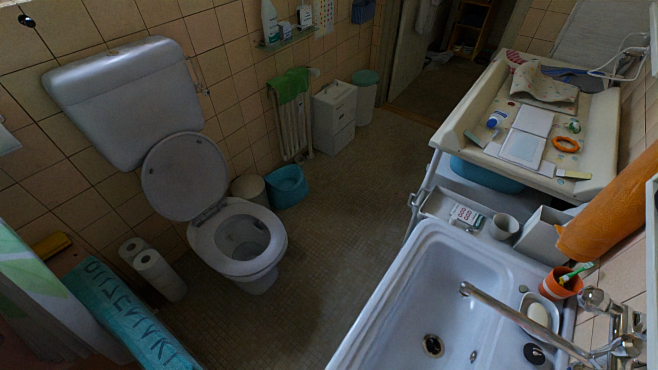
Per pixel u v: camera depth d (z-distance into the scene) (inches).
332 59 82.97
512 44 73.39
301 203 79.38
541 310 29.36
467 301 36.00
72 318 34.27
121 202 50.53
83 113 35.64
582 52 57.28
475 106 42.81
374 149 94.71
